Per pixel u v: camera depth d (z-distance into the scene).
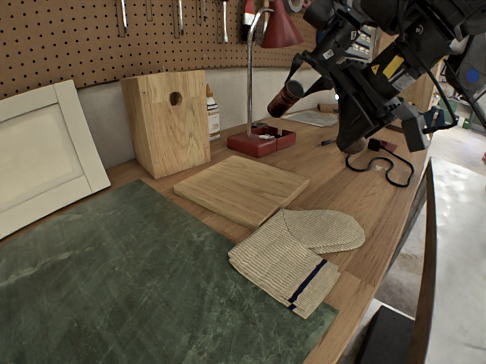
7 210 0.335
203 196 0.405
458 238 0.302
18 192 0.352
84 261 0.300
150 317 0.235
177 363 0.196
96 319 0.228
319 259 0.295
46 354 0.186
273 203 0.384
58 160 0.401
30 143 0.360
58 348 0.194
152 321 0.232
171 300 0.254
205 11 0.541
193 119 0.488
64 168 0.411
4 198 0.334
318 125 0.864
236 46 0.678
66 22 0.333
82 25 0.359
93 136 0.522
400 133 0.875
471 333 0.176
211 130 0.683
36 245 0.324
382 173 0.526
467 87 0.298
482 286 0.221
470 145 4.183
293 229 0.342
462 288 0.225
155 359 0.198
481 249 0.276
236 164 0.512
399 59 0.204
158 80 0.397
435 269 0.257
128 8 0.405
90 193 0.445
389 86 0.234
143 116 0.417
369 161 0.586
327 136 0.758
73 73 0.400
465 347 0.166
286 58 0.875
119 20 0.408
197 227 0.361
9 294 0.241
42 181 0.383
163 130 0.458
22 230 0.361
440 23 0.161
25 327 0.206
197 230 0.355
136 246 0.327
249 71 0.499
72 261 0.299
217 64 0.664
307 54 0.409
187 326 0.229
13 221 0.343
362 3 0.204
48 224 0.372
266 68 0.854
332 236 0.331
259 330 0.225
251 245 0.306
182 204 0.419
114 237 0.343
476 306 0.200
